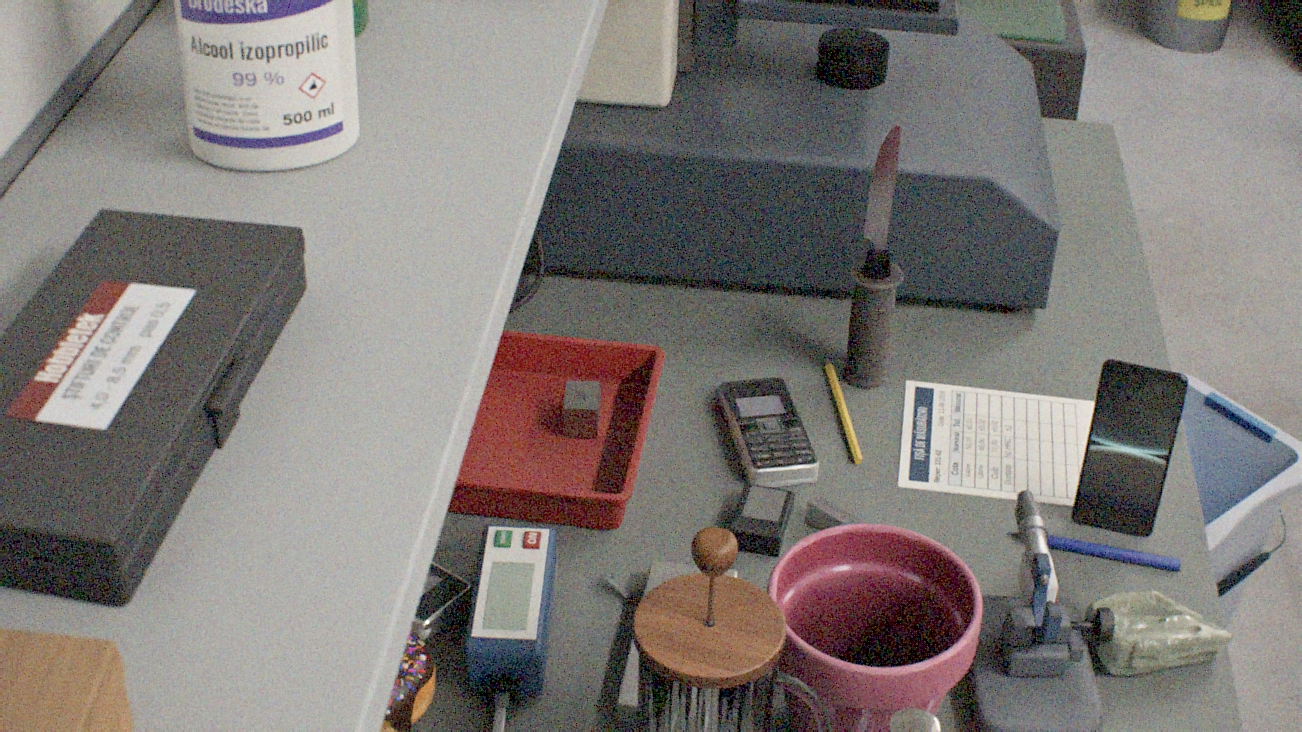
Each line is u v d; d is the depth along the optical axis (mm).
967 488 1438
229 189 800
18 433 599
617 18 1585
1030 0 2134
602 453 1458
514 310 1626
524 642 1215
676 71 1682
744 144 1588
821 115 1640
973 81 1713
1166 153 3756
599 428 1485
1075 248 1755
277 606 578
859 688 1099
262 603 579
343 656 561
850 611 1228
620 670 1262
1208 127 3869
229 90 786
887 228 1474
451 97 879
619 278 1681
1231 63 4161
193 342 648
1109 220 1804
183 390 623
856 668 1093
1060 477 1453
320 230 772
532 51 924
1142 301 1680
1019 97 1763
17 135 811
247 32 769
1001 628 1275
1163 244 3440
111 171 812
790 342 1603
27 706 486
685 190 1599
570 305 1641
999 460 1469
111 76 894
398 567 597
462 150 834
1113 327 1641
